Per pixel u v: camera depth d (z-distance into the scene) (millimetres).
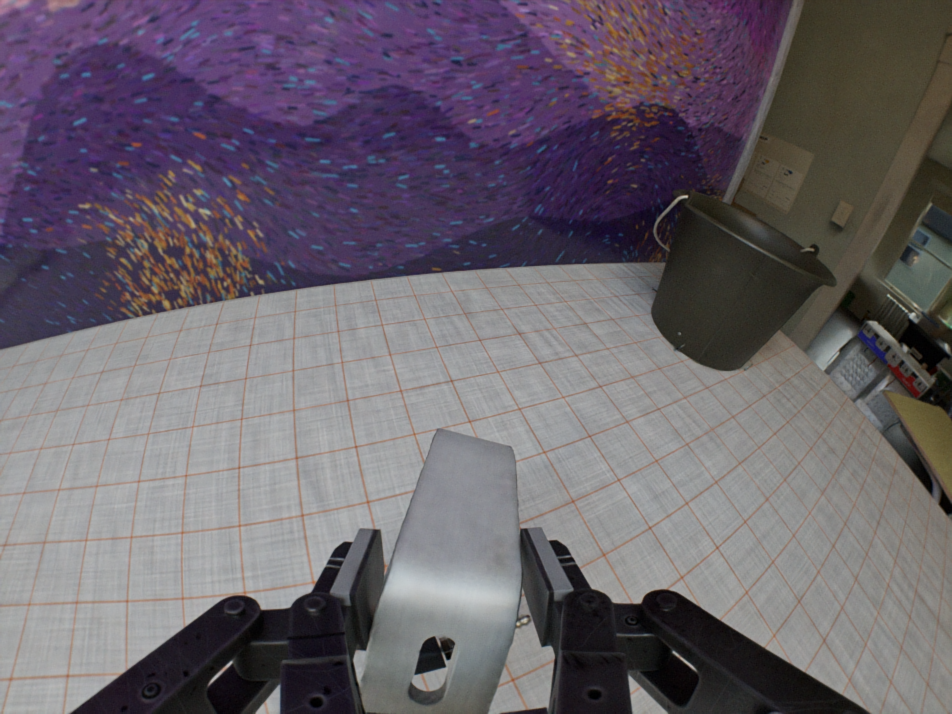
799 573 260
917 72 515
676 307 529
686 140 600
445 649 135
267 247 449
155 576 179
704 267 453
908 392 936
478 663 73
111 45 167
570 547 288
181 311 432
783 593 244
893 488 354
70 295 310
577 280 678
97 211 276
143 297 389
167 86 238
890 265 3065
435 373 431
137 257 349
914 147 640
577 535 298
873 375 1124
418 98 396
